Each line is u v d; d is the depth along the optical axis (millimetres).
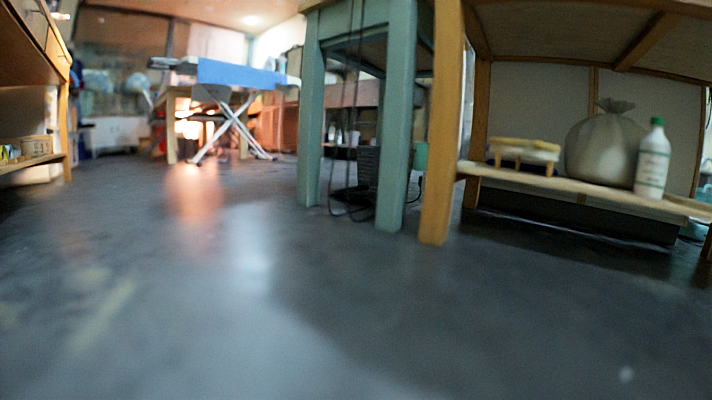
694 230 528
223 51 4083
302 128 797
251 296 338
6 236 270
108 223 501
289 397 185
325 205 882
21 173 696
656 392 114
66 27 1482
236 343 242
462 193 1284
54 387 93
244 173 1512
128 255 376
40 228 368
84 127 2010
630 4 242
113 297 253
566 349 226
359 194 1097
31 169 752
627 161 396
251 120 4663
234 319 282
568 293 351
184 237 504
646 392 121
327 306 338
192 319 263
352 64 915
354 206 894
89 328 183
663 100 488
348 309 334
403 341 274
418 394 196
